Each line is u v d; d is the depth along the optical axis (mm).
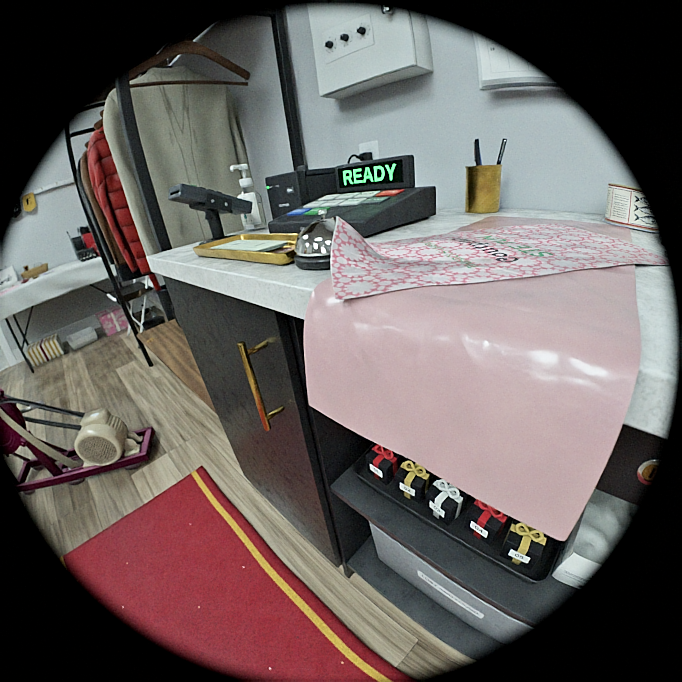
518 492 177
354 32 599
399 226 550
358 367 245
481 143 624
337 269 290
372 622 705
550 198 580
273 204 817
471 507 458
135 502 1110
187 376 1402
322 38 658
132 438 1313
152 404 1691
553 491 160
